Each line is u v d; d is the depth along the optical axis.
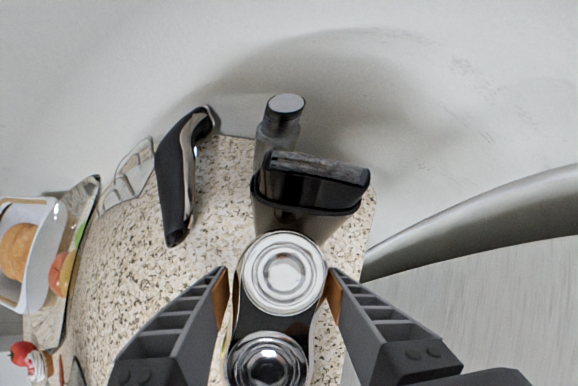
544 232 0.257
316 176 0.091
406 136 0.160
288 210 0.106
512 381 0.052
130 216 0.092
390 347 0.059
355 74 0.089
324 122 0.147
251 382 0.084
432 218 0.154
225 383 0.078
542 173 0.079
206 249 0.150
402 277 0.370
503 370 0.055
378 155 0.192
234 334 0.080
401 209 0.297
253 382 0.084
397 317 0.080
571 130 0.087
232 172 0.148
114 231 0.080
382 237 0.406
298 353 0.090
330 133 0.163
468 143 0.153
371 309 0.077
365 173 0.097
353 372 0.478
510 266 0.201
